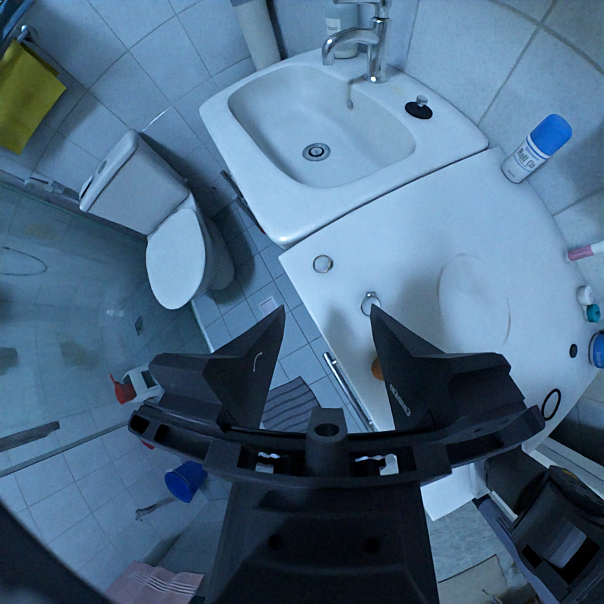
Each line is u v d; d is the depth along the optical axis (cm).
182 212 71.6
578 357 13.7
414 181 19.7
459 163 18.9
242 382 7.4
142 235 89.9
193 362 5.3
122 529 43.1
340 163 35.3
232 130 24.6
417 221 19.2
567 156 9.8
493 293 17.2
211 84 45.4
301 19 24.4
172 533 63.1
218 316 112.6
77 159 34.8
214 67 39.6
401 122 21.0
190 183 85.5
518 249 16.9
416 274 18.8
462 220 18.4
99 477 52.0
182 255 68.7
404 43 16.5
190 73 37.3
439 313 18.2
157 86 34.9
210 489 104.4
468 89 15.5
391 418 17.9
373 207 20.0
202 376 5.0
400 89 21.0
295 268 20.6
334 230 20.4
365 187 20.4
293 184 21.7
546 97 7.8
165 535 58.8
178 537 63.8
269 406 103.2
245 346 8.2
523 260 16.7
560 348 14.6
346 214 20.9
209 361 5.4
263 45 33.9
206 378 5.2
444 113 19.7
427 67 17.6
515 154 14.4
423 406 6.0
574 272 14.8
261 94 30.6
